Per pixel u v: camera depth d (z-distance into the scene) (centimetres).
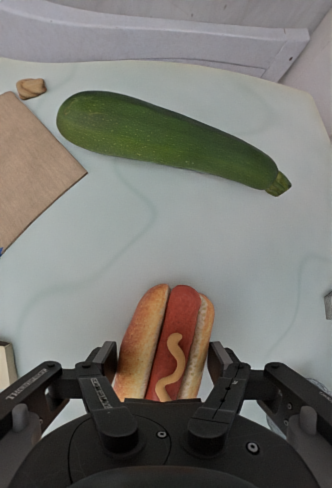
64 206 16.8
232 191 19.7
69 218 16.8
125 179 18.0
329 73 25.4
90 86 18.7
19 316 15.0
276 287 19.3
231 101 21.6
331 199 22.6
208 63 27.3
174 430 5.9
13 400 6.1
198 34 22.0
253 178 17.3
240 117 21.4
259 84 23.3
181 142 15.0
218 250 18.7
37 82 16.7
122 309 16.7
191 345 13.3
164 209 18.3
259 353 18.2
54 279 16.0
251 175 17.1
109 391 7.5
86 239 16.9
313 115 24.8
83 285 16.4
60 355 15.3
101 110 12.9
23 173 16.0
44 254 16.1
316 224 21.4
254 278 19.0
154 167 18.6
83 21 18.6
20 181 15.9
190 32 21.6
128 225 17.6
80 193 17.2
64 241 16.5
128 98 13.7
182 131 14.8
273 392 9.1
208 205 19.1
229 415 5.6
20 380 7.5
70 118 13.0
